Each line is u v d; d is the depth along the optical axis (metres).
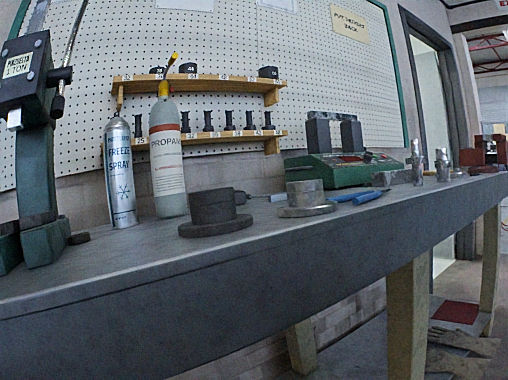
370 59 1.342
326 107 1.141
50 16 0.340
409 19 1.744
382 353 1.081
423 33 1.984
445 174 0.754
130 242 0.311
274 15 0.925
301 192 0.391
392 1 1.563
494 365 1.092
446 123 2.473
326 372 0.997
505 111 8.762
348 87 1.230
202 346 0.241
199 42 0.739
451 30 2.342
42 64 0.182
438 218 0.575
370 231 0.412
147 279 0.206
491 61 8.317
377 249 0.426
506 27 1.977
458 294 1.938
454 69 2.306
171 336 0.219
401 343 0.629
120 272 0.189
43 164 0.289
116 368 0.176
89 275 0.175
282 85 0.870
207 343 0.245
